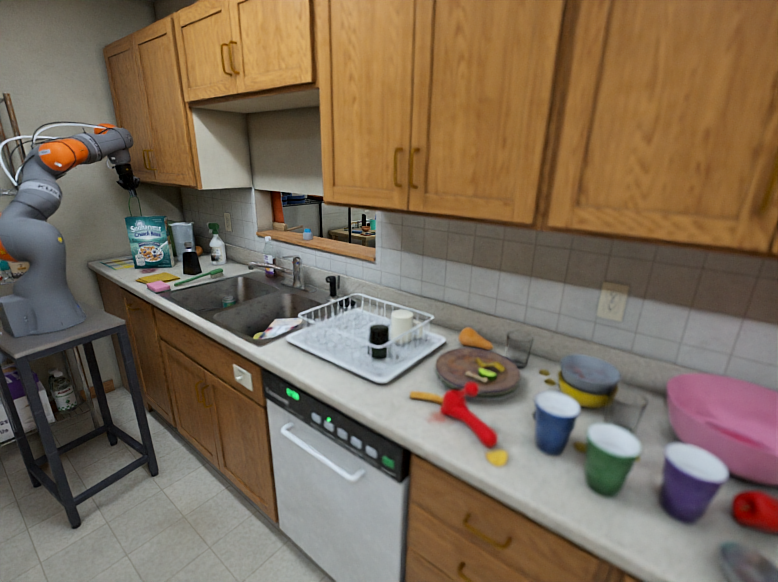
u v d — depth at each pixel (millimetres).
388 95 1071
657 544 658
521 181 894
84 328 1560
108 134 1882
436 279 1499
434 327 1509
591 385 967
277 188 1994
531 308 1286
